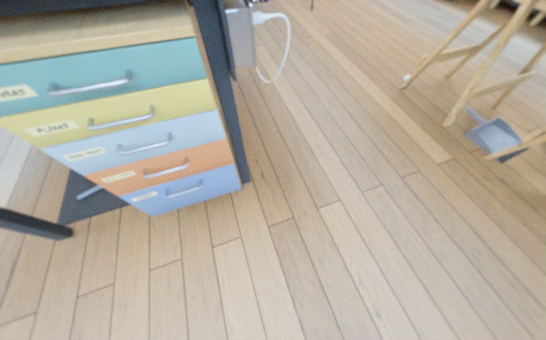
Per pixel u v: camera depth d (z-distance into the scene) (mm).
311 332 604
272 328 608
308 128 1092
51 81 300
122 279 674
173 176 588
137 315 620
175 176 591
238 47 379
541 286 683
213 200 842
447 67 1473
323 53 1559
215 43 379
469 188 896
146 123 414
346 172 934
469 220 812
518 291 674
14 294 645
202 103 423
